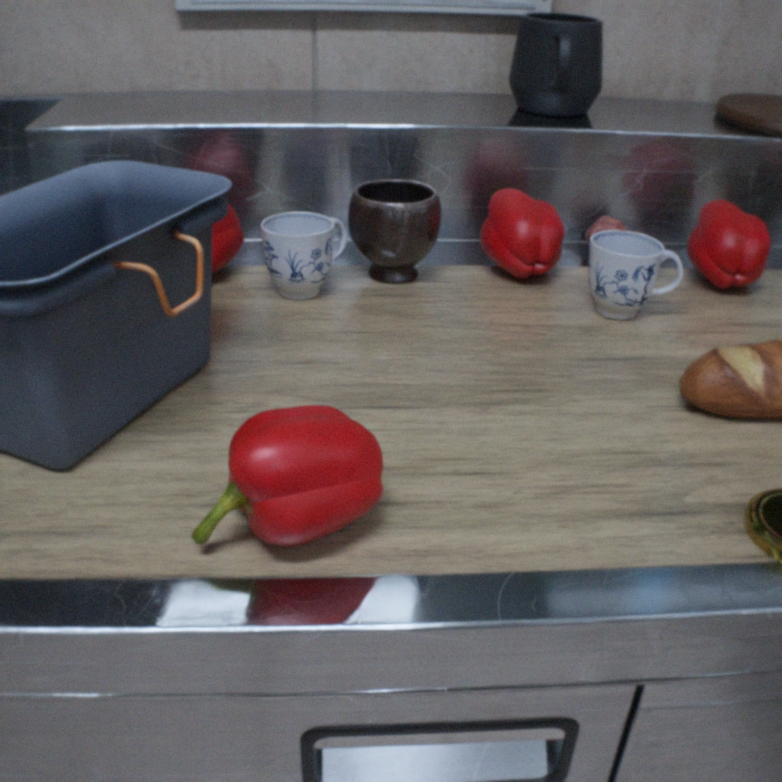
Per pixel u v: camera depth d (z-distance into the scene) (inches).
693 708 19.97
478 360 25.98
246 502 17.89
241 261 32.25
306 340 26.78
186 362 23.96
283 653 16.85
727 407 22.97
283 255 27.93
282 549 18.45
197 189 23.33
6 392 19.45
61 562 17.82
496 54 37.19
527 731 19.91
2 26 35.02
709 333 28.11
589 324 28.36
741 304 30.25
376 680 17.44
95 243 24.26
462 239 34.77
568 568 18.17
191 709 18.78
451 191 33.64
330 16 35.91
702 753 21.00
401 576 17.90
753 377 22.76
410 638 16.84
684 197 34.32
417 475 20.90
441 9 35.42
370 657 17.06
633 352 26.75
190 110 33.60
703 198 34.39
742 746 21.00
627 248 29.17
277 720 19.15
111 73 36.49
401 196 31.38
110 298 19.87
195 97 35.74
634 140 32.96
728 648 17.71
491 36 36.76
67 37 35.52
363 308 28.88
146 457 21.19
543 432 22.68
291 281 28.52
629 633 17.21
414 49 36.87
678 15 36.64
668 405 24.05
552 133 32.64
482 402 23.90
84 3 34.84
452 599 17.36
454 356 26.15
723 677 18.22
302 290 28.91
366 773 20.86
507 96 37.44
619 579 17.96
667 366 26.04
